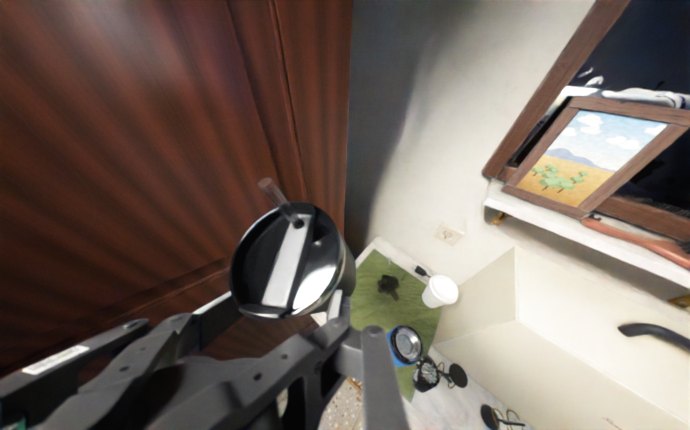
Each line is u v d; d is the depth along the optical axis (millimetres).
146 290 280
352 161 680
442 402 393
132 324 73
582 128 248
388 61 414
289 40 195
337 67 245
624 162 233
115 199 188
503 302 297
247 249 138
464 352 386
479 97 341
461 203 478
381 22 381
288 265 123
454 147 418
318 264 124
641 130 216
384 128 515
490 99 331
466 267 580
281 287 115
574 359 220
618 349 224
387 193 645
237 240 328
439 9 312
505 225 432
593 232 259
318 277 119
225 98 196
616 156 236
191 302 345
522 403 344
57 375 50
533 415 341
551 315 256
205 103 188
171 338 64
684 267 212
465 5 289
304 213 146
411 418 371
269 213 143
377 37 402
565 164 271
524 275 309
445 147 431
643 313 265
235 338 558
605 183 248
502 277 343
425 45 353
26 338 207
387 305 556
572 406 262
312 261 127
